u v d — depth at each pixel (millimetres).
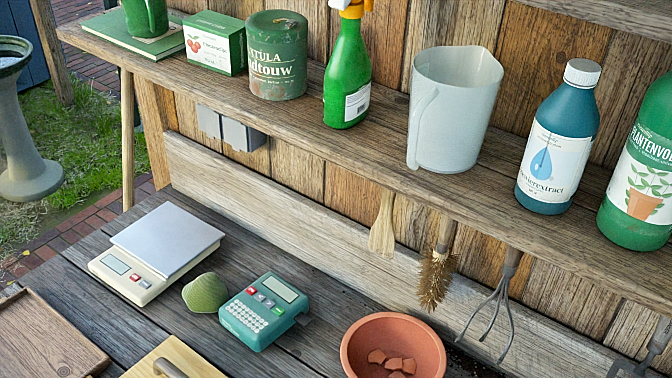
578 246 696
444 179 788
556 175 696
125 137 1409
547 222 728
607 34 742
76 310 1204
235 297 1182
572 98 653
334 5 758
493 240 1019
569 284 969
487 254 1043
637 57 733
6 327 1153
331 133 863
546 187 710
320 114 903
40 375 1074
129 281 1232
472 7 829
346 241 1209
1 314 1177
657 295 640
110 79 3727
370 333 1151
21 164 2746
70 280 1266
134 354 1128
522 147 855
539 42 798
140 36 1049
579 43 767
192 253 1282
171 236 1321
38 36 3461
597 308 959
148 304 1224
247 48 912
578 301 975
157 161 1564
